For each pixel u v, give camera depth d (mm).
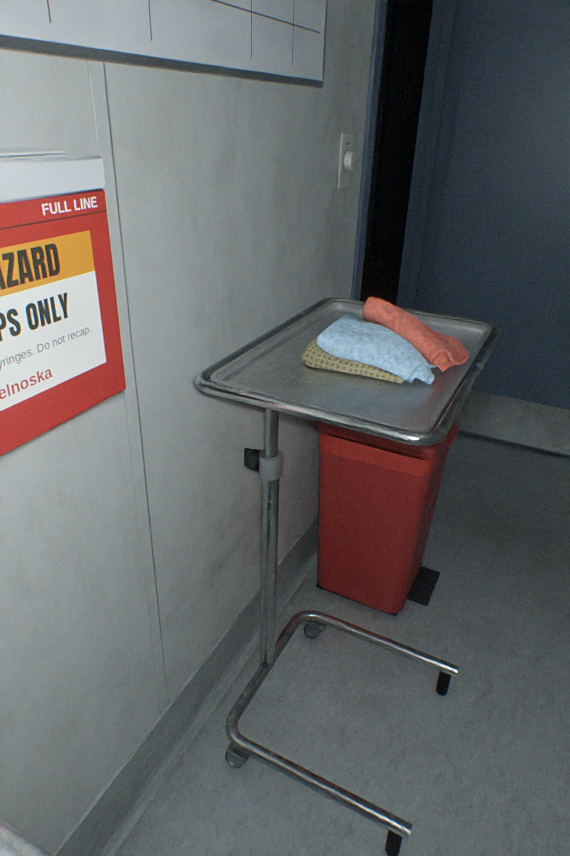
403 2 4836
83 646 912
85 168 513
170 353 933
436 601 1709
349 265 1562
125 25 679
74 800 992
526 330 2311
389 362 834
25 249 480
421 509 1463
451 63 2104
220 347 1066
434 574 1744
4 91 579
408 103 5925
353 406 781
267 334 977
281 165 1108
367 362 849
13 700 799
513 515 2091
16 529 730
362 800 1113
